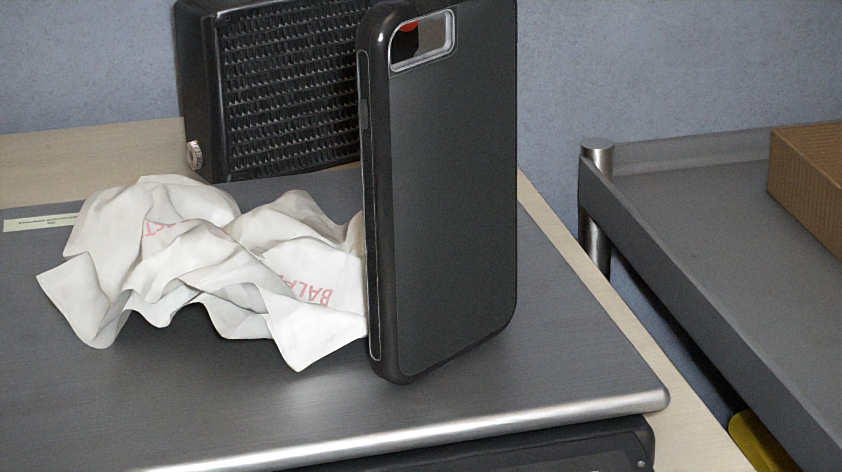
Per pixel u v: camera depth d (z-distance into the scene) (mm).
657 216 1079
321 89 973
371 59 581
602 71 1172
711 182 1133
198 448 610
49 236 801
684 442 682
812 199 1036
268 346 686
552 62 1160
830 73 1219
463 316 661
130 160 1012
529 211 919
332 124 987
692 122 1208
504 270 674
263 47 940
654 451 643
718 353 908
